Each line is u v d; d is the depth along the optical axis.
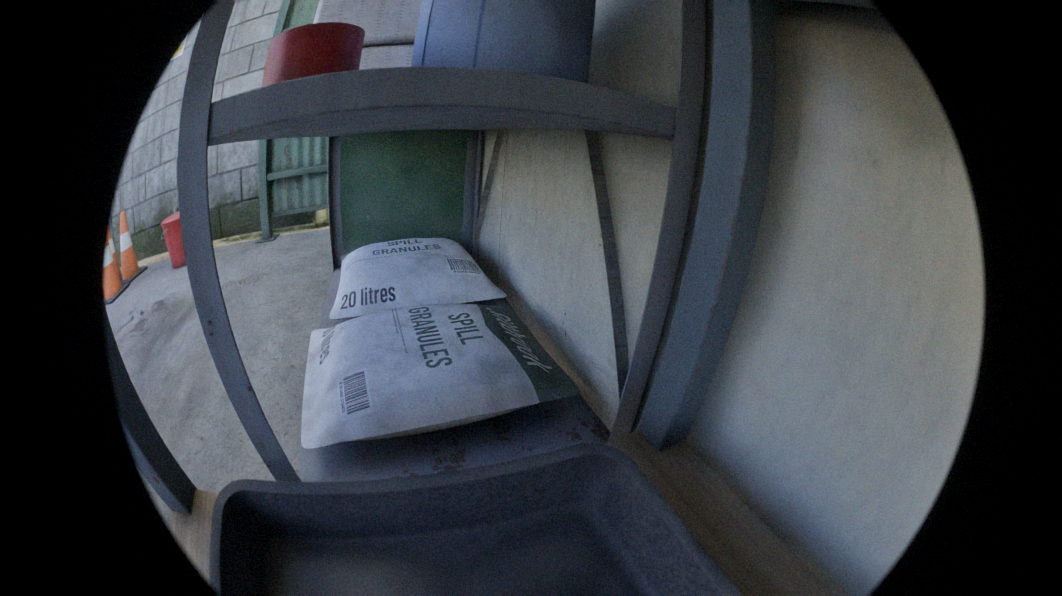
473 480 0.207
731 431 0.309
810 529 0.194
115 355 0.075
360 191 0.941
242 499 0.137
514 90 0.220
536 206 0.693
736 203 0.216
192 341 0.640
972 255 0.069
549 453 0.236
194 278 0.158
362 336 0.483
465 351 0.484
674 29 0.296
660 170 0.375
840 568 0.140
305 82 0.154
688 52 0.252
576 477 0.243
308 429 0.353
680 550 0.164
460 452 0.434
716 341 0.270
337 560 0.162
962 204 0.072
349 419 0.366
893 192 0.136
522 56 0.251
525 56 0.252
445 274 0.737
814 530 0.189
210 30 0.080
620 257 0.468
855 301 0.184
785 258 0.246
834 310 0.203
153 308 0.703
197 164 0.130
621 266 0.468
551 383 0.499
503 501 0.223
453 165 1.036
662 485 0.275
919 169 0.106
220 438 0.418
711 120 0.219
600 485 0.243
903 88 0.092
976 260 0.065
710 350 0.271
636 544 0.201
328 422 0.358
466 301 0.718
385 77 0.179
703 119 0.301
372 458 0.393
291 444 0.487
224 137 0.143
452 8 0.228
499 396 0.454
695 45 0.251
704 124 0.302
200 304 0.167
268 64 0.179
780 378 0.256
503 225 0.883
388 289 0.672
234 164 1.437
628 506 0.216
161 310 0.713
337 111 0.176
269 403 0.559
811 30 0.150
